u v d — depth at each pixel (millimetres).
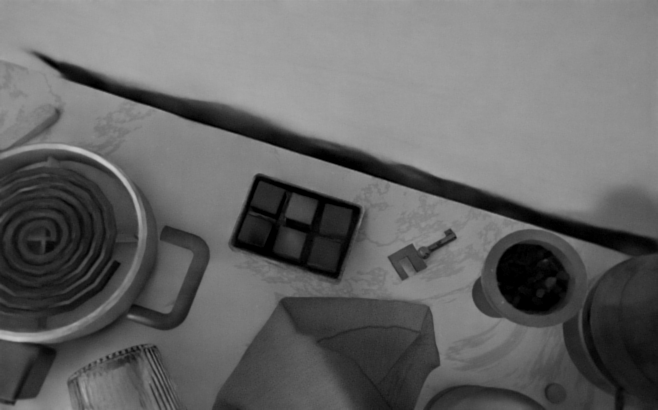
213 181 632
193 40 524
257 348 570
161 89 660
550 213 641
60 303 572
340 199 604
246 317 601
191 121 646
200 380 588
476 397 473
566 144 489
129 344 596
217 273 610
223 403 570
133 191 569
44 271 555
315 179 632
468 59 418
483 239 617
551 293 507
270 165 635
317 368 553
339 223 592
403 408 580
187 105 681
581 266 492
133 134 643
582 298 487
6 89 654
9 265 557
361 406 552
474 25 381
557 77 406
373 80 487
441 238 617
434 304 603
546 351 593
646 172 493
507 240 497
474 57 413
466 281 608
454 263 612
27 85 655
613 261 612
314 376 556
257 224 592
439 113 505
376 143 609
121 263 579
